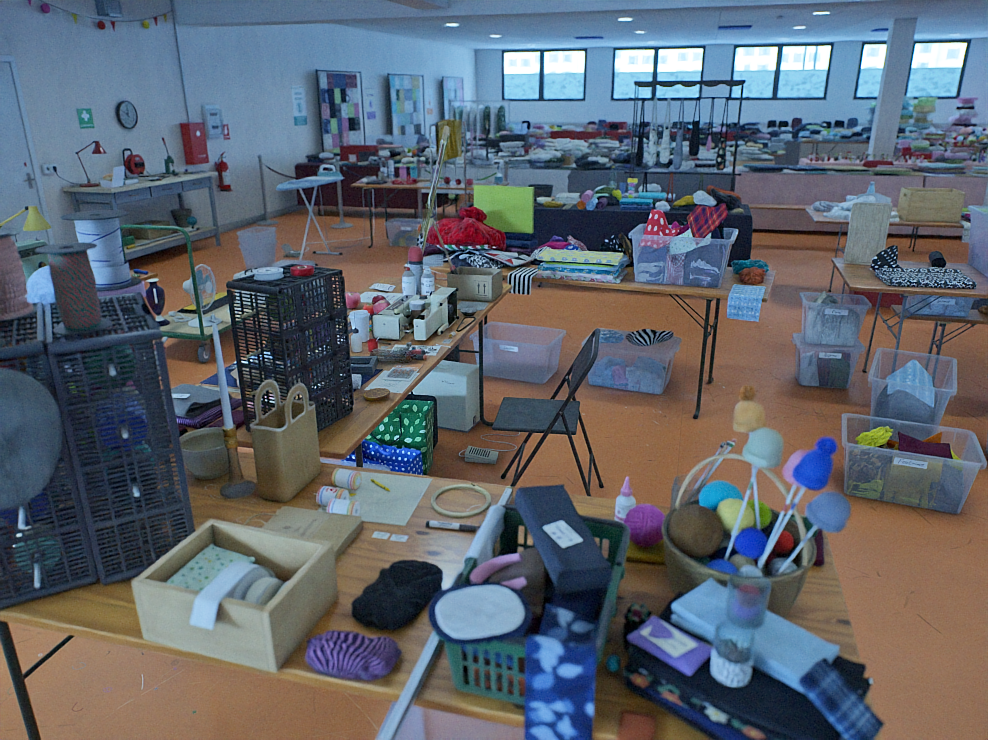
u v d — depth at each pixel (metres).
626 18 12.185
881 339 5.704
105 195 7.593
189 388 2.650
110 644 2.601
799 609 1.583
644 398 4.643
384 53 14.894
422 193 11.011
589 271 4.321
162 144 8.999
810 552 1.528
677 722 1.303
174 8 8.966
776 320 6.193
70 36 7.581
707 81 7.095
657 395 4.687
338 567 1.733
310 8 8.543
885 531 3.231
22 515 1.526
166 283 7.541
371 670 1.391
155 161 8.908
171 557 1.540
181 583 1.522
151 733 2.238
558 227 6.996
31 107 7.214
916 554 3.071
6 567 1.574
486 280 3.880
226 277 7.771
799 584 1.492
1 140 6.939
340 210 10.585
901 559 3.039
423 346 3.229
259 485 2.012
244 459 2.248
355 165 11.166
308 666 1.435
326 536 1.802
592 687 1.243
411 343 3.276
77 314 1.536
